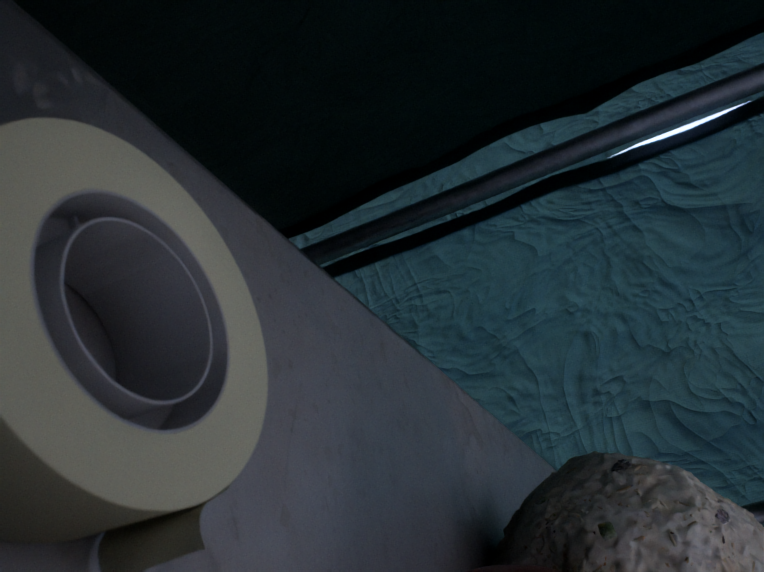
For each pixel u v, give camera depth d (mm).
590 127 1127
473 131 1074
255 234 160
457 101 999
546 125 1169
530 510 238
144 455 76
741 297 909
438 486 226
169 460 80
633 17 923
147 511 74
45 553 80
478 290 1082
